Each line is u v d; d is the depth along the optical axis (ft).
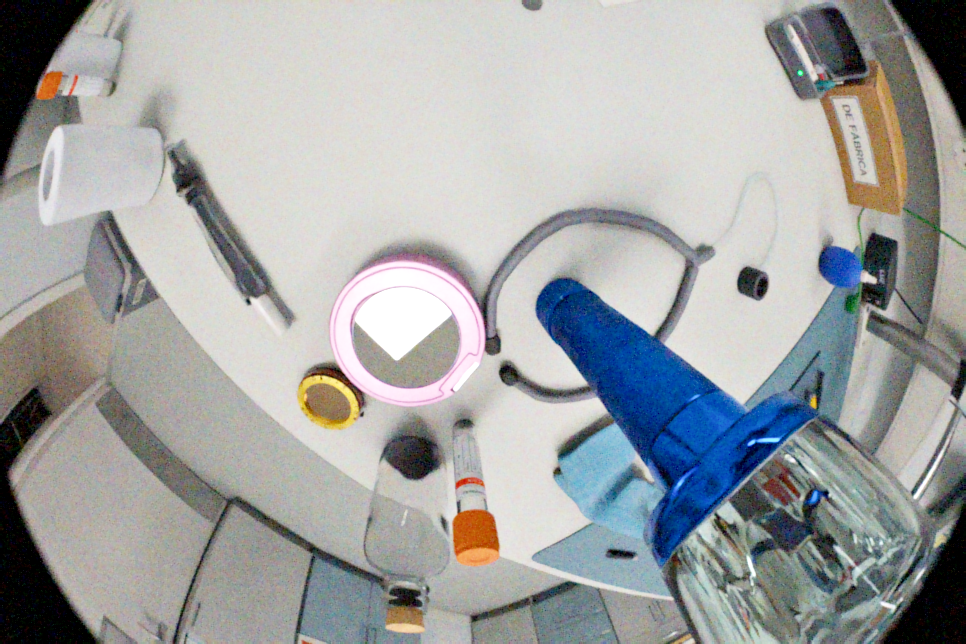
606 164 0.409
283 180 0.355
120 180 0.197
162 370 2.777
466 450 0.445
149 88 0.213
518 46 0.331
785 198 0.464
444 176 0.390
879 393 0.865
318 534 4.233
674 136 0.401
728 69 0.353
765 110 0.386
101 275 1.232
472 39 0.320
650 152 0.408
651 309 0.507
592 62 0.348
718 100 0.379
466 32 0.315
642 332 0.277
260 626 2.110
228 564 2.554
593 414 0.573
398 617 0.247
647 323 0.516
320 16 0.266
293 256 0.396
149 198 0.293
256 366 0.446
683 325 0.531
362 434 0.521
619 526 0.629
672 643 3.107
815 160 0.436
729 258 0.495
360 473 0.556
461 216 0.413
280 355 0.446
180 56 0.213
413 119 0.356
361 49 0.303
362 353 0.402
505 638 5.319
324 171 0.362
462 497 0.364
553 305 0.408
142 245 0.325
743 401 0.662
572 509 0.691
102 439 1.940
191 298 0.383
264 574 2.957
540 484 0.631
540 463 0.603
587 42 0.334
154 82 0.212
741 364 0.605
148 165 0.249
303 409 0.452
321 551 4.461
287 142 0.336
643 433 0.198
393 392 0.429
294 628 2.529
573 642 4.419
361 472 0.555
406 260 0.368
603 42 0.335
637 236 0.456
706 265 0.492
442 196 0.400
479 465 0.426
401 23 0.296
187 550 2.336
